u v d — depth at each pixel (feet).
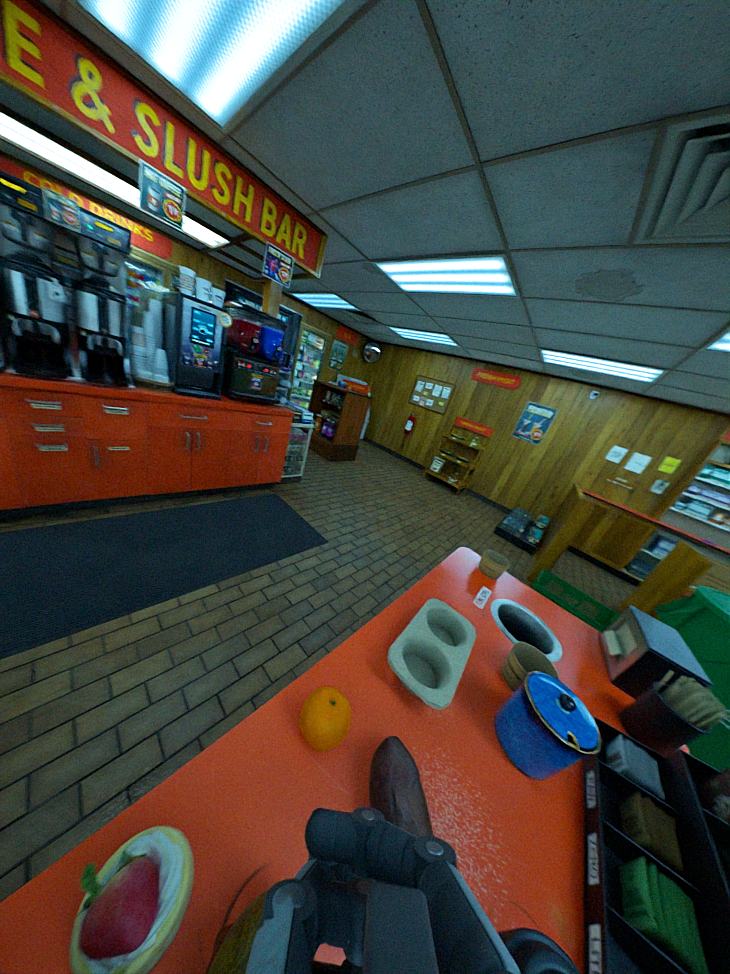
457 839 0.866
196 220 5.251
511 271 5.327
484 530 11.072
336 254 7.225
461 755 1.119
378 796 0.833
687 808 0.949
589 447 11.564
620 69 1.948
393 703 1.252
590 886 0.802
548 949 0.558
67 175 4.809
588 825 0.962
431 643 1.492
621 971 0.664
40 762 2.217
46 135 3.551
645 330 5.694
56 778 2.168
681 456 9.600
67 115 3.073
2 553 3.869
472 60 2.225
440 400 16.224
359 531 8.000
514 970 0.182
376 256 6.645
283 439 8.059
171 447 5.855
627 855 0.885
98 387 4.484
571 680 1.675
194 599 4.307
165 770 2.454
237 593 4.690
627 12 1.646
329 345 16.624
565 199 3.317
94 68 3.079
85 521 5.034
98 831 0.668
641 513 10.450
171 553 5.017
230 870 0.681
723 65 1.709
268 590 4.970
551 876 0.830
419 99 2.700
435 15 1.999
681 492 9.359
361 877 0.312
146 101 3.513
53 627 3.232
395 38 2.230
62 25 2.740
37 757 2.237
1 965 0.466
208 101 3.404
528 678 1.201
